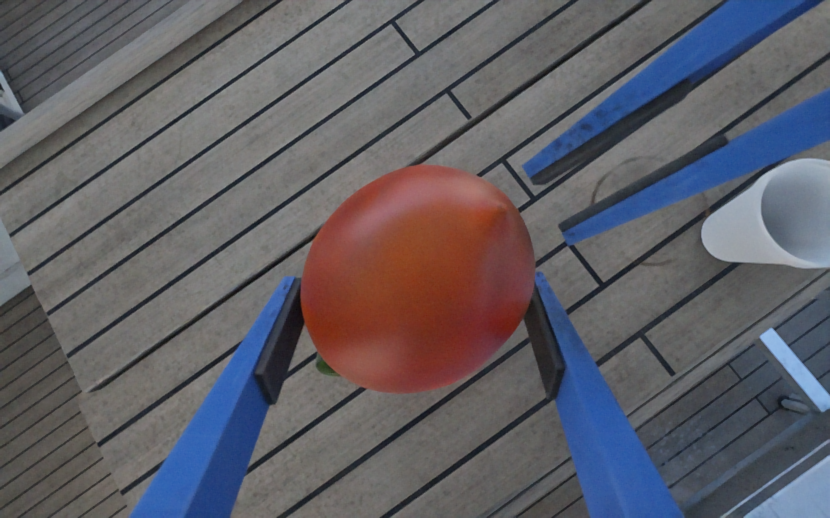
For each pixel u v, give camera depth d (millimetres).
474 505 335
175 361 376
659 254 353
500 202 77
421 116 393
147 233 400
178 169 408
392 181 81
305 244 399
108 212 408
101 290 395
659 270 351
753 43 69
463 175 82
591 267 356
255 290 380
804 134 60
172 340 380
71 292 398
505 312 78
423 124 391
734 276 345
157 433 368
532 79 393
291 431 357
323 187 390
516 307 81
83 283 398
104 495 1098
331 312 80
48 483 1117
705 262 348
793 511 350
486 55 397
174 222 399
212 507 63
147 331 383
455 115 389
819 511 349
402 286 71
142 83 429
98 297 394
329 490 347
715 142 66
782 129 61
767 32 66
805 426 404
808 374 868
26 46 1347
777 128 62
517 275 79
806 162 269
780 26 67
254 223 391
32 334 1188
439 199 74
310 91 409
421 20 410
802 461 368
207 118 415
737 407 995
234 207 396
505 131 382
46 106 410
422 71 400
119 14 1334
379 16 415
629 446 64
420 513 338
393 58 406
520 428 341
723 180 66
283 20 425
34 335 1187
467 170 380
